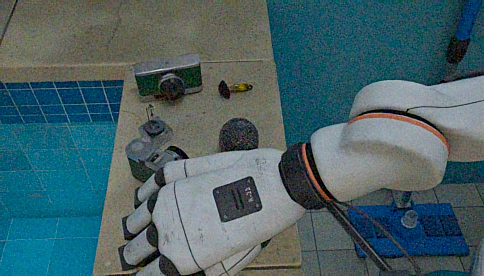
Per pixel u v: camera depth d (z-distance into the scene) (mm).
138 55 1010
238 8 1112
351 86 1448
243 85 928
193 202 462
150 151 756
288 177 449
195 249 449
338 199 447
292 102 1486
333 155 431
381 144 398
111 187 799
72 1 1129
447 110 411
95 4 1122
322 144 444
